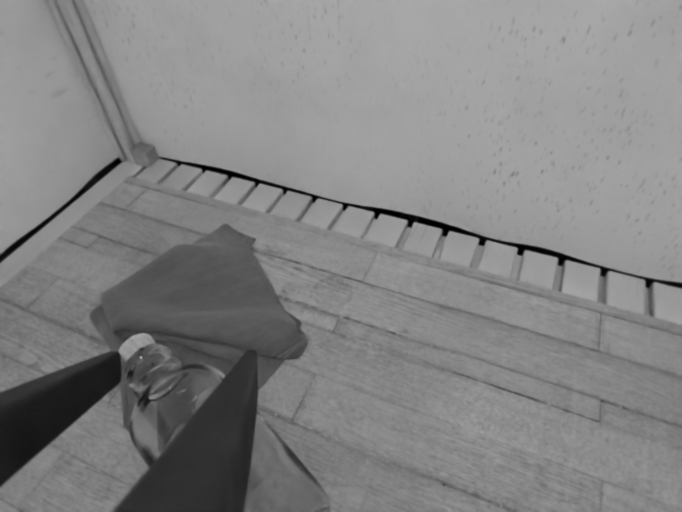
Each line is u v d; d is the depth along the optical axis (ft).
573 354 1.604
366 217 2.132
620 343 1.625
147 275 1.865
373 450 1.414
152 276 1.859
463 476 1.353
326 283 1.868
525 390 1.523
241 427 0.353
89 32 2.051
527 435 1.424
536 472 1.351
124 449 1.450
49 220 6.136
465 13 1.458
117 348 1.621
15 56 1.913
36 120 2.057
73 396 0.494
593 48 1.369
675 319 1.690
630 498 1.294
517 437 1.421
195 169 2.442
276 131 2.087
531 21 1.383
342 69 1.734
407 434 1.443
